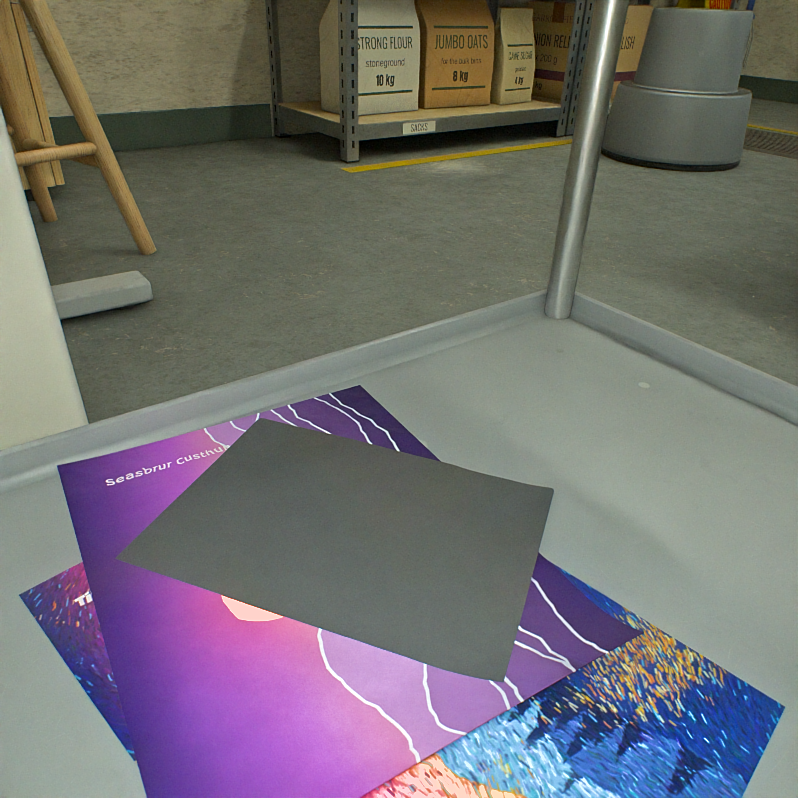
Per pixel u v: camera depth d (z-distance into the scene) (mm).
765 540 372
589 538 369
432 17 1953
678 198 1610
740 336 950
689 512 390
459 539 362
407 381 512
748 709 282
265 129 2084
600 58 502
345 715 272
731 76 1814
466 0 2031
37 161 981
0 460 383
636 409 487
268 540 357
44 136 1361
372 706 276
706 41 1753
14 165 371
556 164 1896
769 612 328
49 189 1500
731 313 1019
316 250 1206
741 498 403
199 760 255
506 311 597
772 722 277
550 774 255
